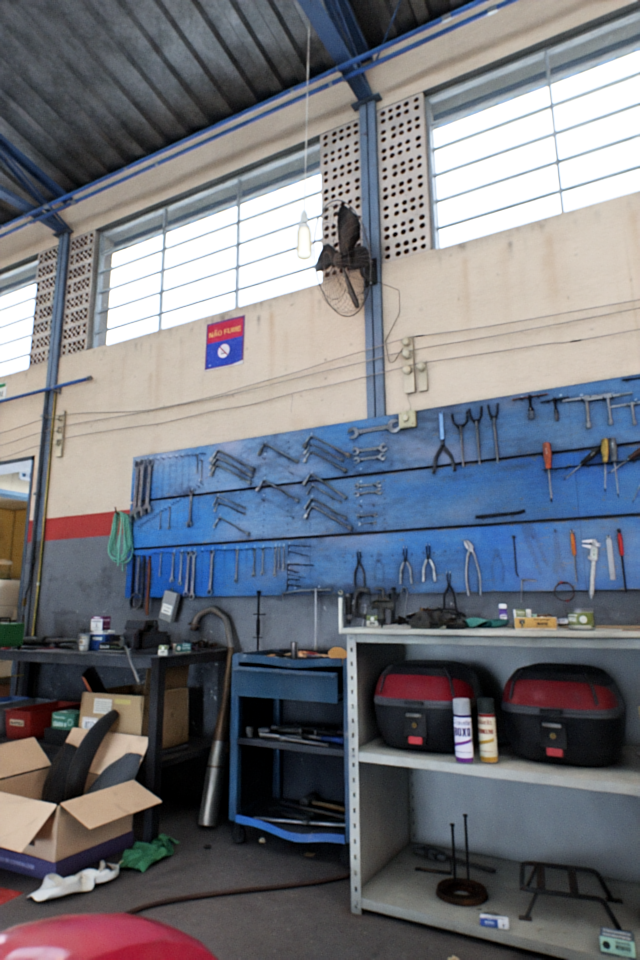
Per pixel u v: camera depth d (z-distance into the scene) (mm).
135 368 4209
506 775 1964
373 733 2418
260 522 3405
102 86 4129
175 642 3611
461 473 2898
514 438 2807
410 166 3427
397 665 2342
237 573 3418
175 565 3645
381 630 2232
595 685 2007
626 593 2524
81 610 4037
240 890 2264
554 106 3141
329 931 1998
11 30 3827
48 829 2428
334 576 3123
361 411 3286
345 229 3097
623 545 2512
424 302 3221
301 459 3349
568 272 2882
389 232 3411
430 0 3475
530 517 2710
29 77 4111
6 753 2941
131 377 4212
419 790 2644
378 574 3009
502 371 2949
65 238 4832
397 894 2142
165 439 3949
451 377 3071
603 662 2394
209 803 2948
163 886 2328
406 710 2220
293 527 3295
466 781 2558
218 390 3806
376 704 2307
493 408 2880
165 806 3263
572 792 2365
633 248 2759
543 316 2851
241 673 2805
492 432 2862
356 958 1844
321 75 3392
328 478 3258
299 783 3031
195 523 3630
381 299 3334
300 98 3540
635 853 2233
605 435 2621
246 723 2931
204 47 3828
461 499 2876
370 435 3170
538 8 3210
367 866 2253
